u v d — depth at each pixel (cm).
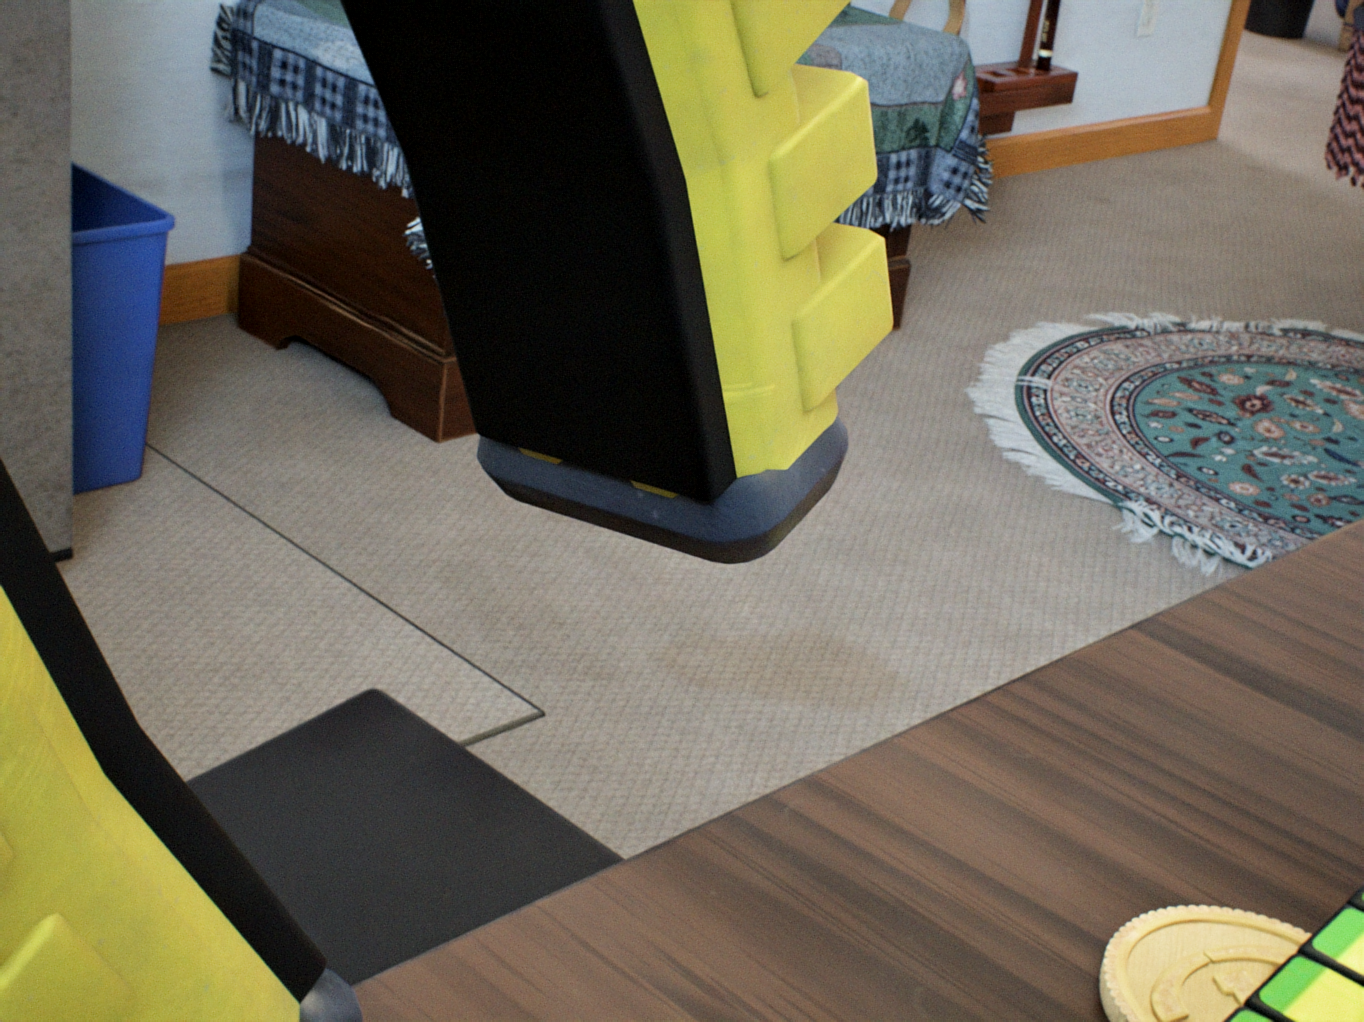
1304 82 562.1
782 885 31.2
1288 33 622.5
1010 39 409.0
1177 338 335.7
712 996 28.5
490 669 209.4
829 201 11.6
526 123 10.7
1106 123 445.3
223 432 255.5
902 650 224.5
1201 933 30.8
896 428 285.4
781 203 11.3
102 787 8.3
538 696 205.6
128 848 8.4
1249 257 390.1
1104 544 257.7
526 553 234.9
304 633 210.2
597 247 11.1
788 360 11.8
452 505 244.3
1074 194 417.6
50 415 204.3
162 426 254.9
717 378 11.5
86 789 8.1
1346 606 43.1
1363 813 35.4
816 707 210.6
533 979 28.4
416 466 253.4
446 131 11.2
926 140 305.0
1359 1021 19.5
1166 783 35.5
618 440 12.0
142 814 8.6
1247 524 267.8
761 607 229.8
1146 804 34.7
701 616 226.0
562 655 214.0
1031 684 38.2
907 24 309.0
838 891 31.3
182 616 210.3
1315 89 554.7
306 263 275.2
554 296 11.5
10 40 185.8
